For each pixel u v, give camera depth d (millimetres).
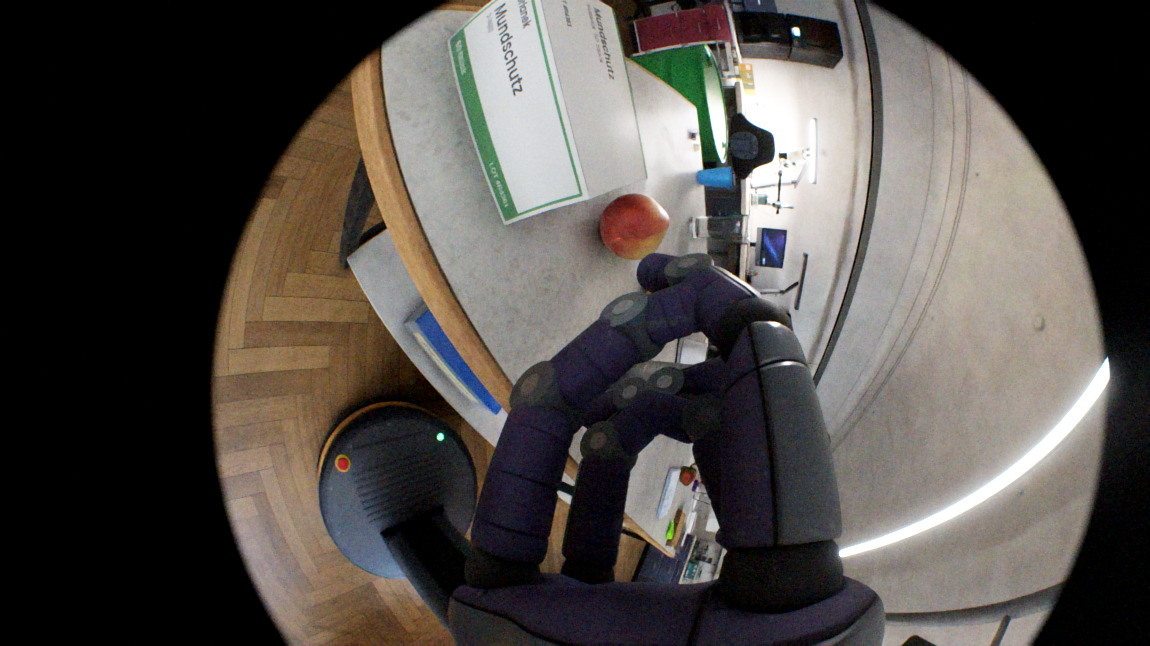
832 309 2860
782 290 2699
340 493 240
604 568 83
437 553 405
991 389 797
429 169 67
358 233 173
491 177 108
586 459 106
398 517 410
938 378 1574
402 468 443
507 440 63
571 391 76
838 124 1085
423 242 90
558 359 78
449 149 70
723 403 53
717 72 456
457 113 55
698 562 4484
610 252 290
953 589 592
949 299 1312
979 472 813
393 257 343
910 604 972
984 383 887
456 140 70
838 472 3867
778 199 1786
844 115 960
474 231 122
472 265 131
